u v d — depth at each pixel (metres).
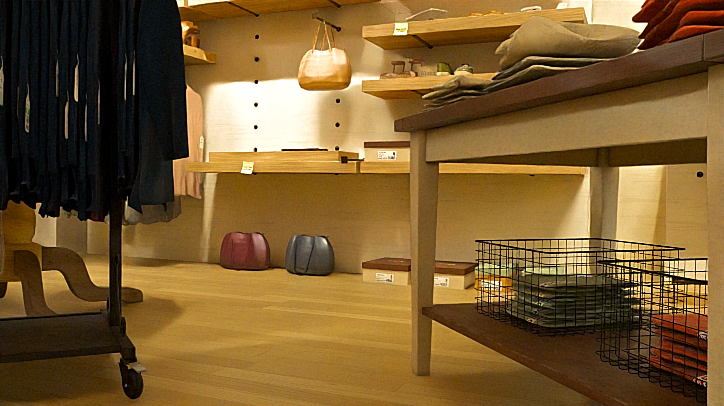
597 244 2.013
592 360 1.270
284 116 4.230
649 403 1.012
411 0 3.874
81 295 2.732
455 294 3.269
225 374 1.820
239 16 4.335
